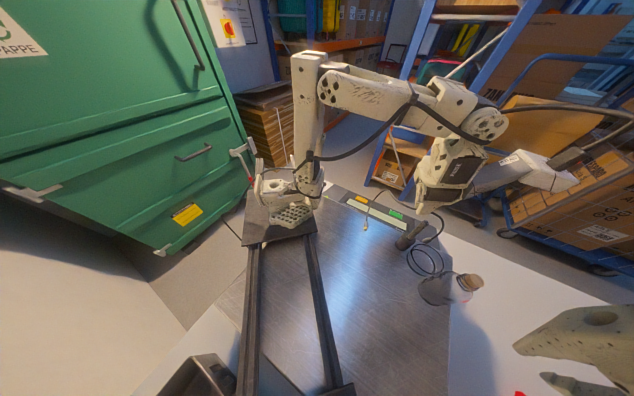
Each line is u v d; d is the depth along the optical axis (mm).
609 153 880
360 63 2553
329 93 131
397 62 3148
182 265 1146
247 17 1445
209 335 271
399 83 141
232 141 1116
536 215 1076
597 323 98
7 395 321
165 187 888
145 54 639
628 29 7047
